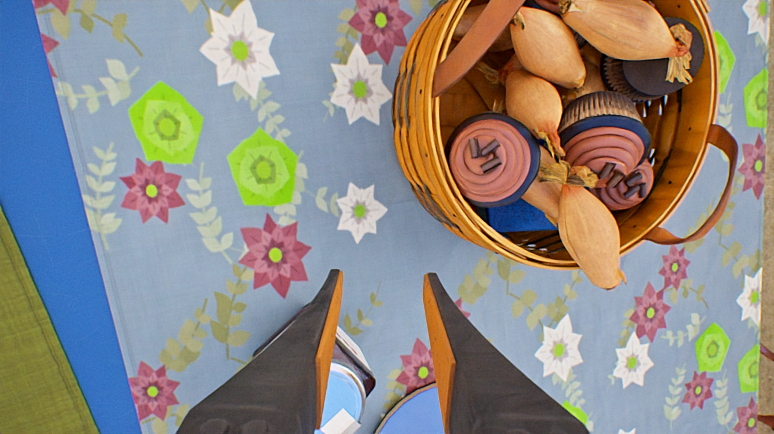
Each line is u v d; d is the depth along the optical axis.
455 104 0.399
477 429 0.080
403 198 0.404
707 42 0.332
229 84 0.353
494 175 0.279
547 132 0.295
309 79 0.368
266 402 0.082
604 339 0.486
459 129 0.307
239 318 0.382
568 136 0.317
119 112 0.337
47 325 0.346
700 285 0.509
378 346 0.419
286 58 0.361
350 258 0.400
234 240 0.372
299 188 0.379
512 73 0.347
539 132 0.299
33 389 0.350
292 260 0.387
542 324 0.462
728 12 0.463
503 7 0.247
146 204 0.351
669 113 0.382
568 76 0.322
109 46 0.329
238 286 0.378
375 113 0.386
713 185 0.492
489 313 0.444
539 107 0.301
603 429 0.504
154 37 0.336
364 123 0.385
